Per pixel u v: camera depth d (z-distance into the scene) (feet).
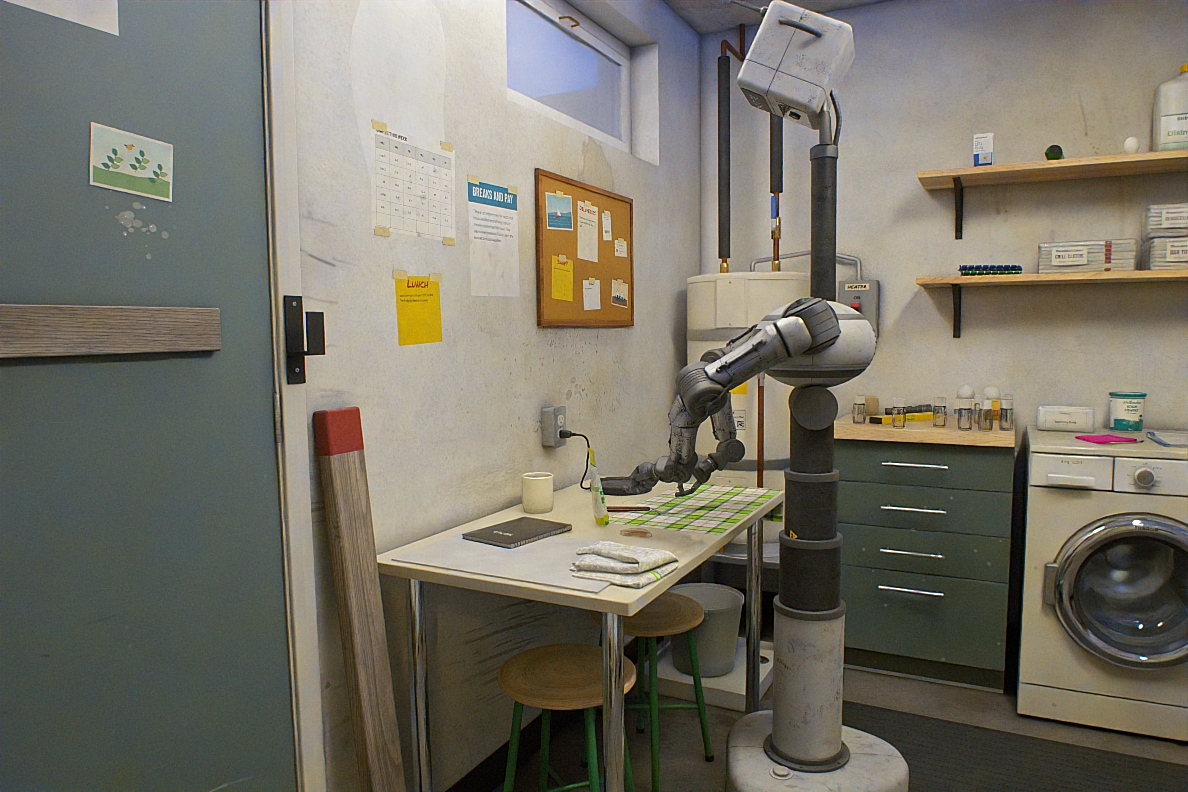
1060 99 8.836
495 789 6.798
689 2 9.619
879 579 8.721
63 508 3.605
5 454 3.378
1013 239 9.186
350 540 4.954
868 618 8.811
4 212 3.342
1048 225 9.005
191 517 4.200
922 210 9.620
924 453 8.398
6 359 3.371
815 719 5.482
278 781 4.753
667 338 9.983
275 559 4.704
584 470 8.128
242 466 4.481
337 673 5.163
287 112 4.614
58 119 3.524
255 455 4.559
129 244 3.850
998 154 9.181
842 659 5.567
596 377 8.303
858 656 9.107
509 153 6.755
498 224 6.640
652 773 6.626
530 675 5.704
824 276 5.365
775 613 5.654
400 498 5.667
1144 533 7.095
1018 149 9.079
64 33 3.527
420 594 5.381
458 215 6.162
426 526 5.932
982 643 8.277
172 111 4.023
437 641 6.083
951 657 8.433
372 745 4.977
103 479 3.771
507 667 5.845
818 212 5.345
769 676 8.684
